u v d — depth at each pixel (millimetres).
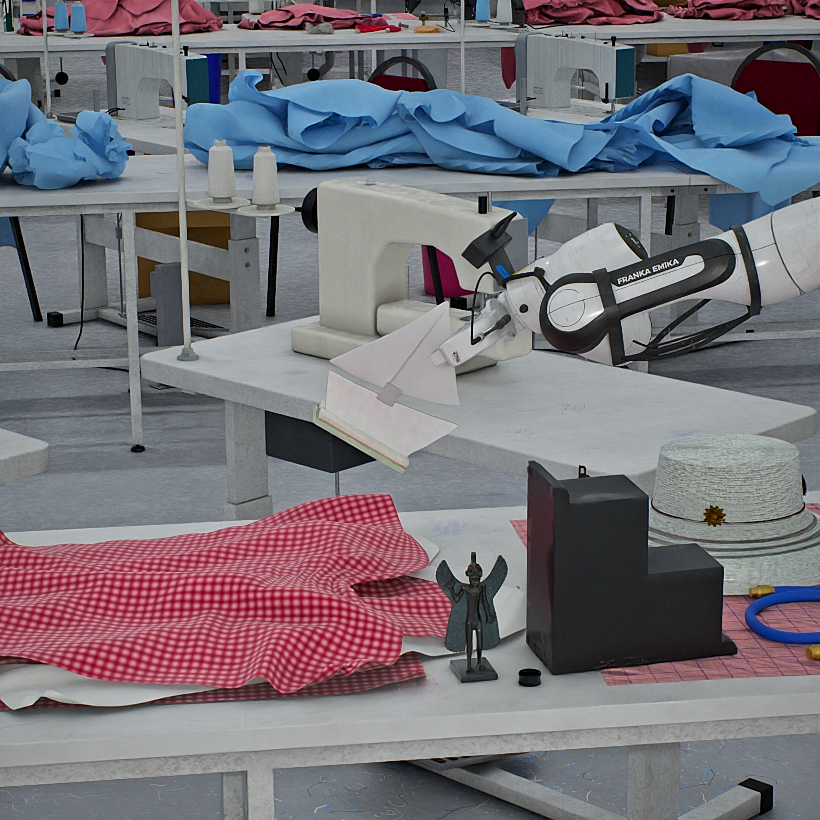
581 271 2758
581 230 7562
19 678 2441
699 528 2807
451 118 6251
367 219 3926
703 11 11027
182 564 2765
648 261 2641
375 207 3906
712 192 6197
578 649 2484
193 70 7252
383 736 2372
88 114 6086
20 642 2504
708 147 6438
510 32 10362
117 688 2436
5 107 5960
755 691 2436
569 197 6146
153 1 10471
